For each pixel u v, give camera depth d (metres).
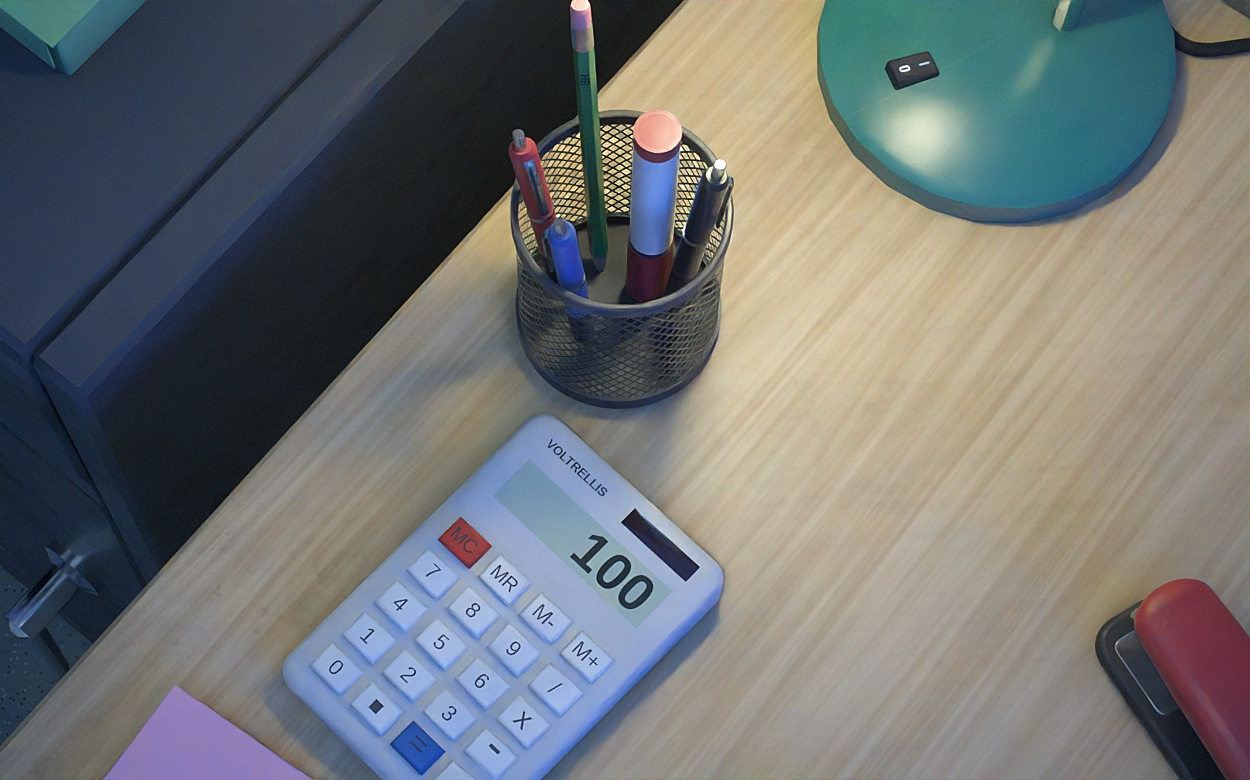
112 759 0.956
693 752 0.962
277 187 1.071
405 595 0.965
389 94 1.104
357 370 1.017
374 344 1.022
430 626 0.960
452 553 0.972
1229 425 1.016
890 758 0.963
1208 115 1.068
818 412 1.015
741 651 0.977
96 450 1.096
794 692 0.972
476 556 0.969
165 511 1.193
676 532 0.974
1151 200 1.053
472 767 0.944
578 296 0.924
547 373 1.008
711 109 1.064
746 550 0.993
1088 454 1.010
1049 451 1.010
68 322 1.046
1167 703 0.963
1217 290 1.038
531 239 1.008
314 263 1.155
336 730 0.952
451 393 1.014
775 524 0.997
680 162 0.975
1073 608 0.986
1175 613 0.925
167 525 1.207
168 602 0.980
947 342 1.027
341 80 1.089
